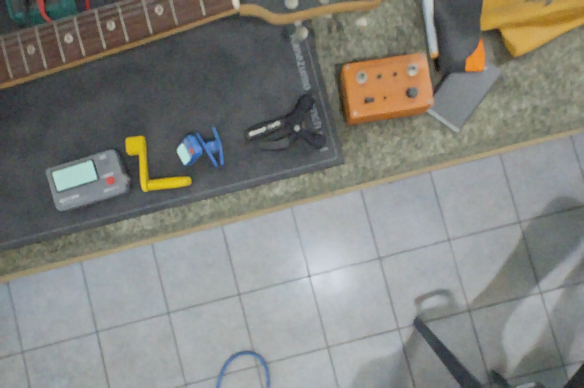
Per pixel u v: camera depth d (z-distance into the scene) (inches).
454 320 48.62
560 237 49.07
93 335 48.62
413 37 18.15
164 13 13.38
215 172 17.74
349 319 48.64
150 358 48.47
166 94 17.91
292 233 49.15
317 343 48.51
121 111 17.88
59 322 48.69
